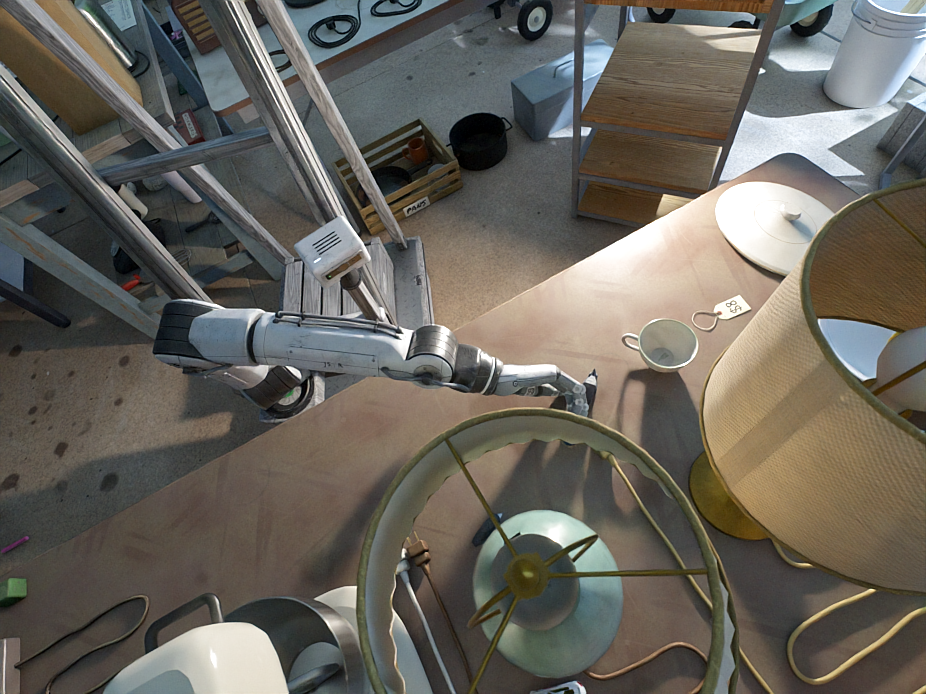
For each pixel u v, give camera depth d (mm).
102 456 1799
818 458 305
